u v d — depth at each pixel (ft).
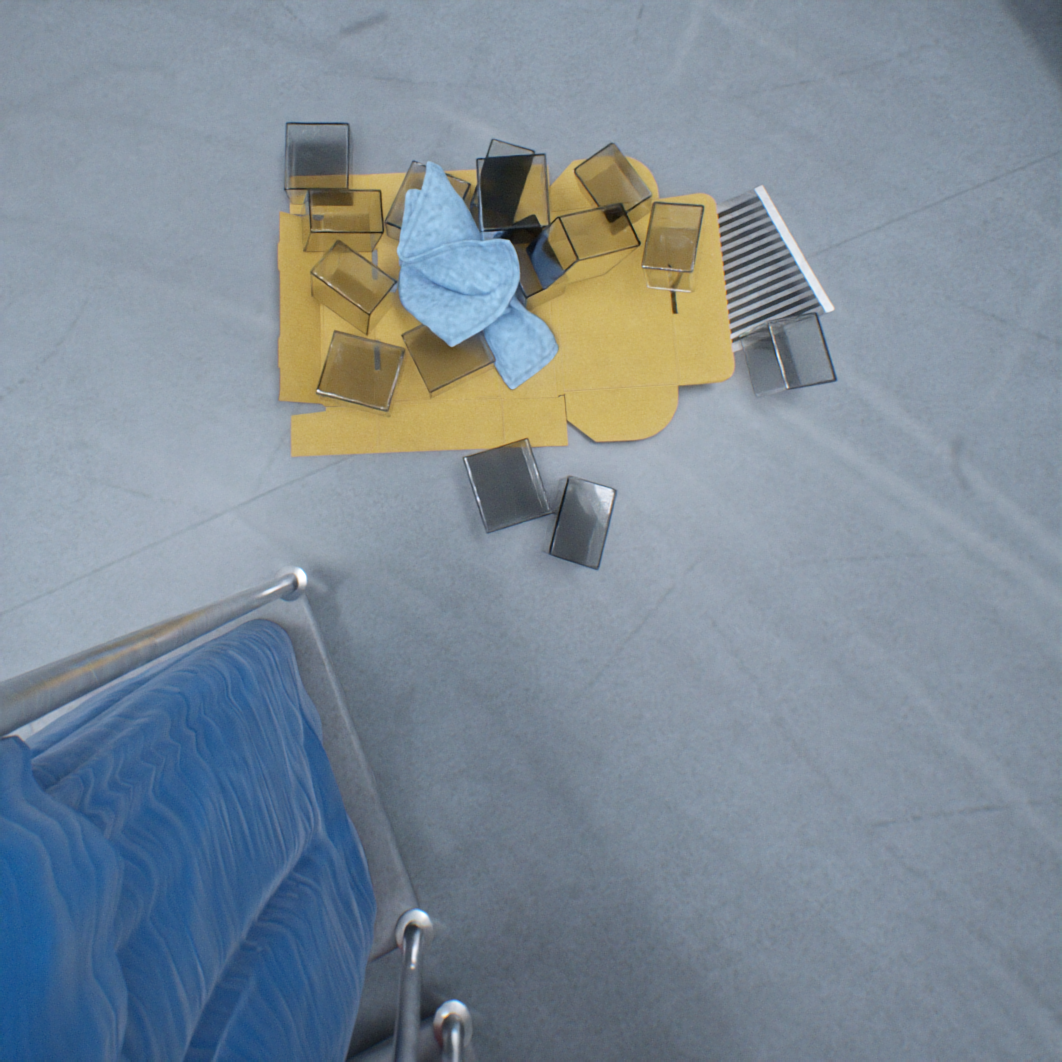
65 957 1.132
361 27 4.339
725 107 4.211
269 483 3.865
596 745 3.620
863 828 3.554
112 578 3.793
